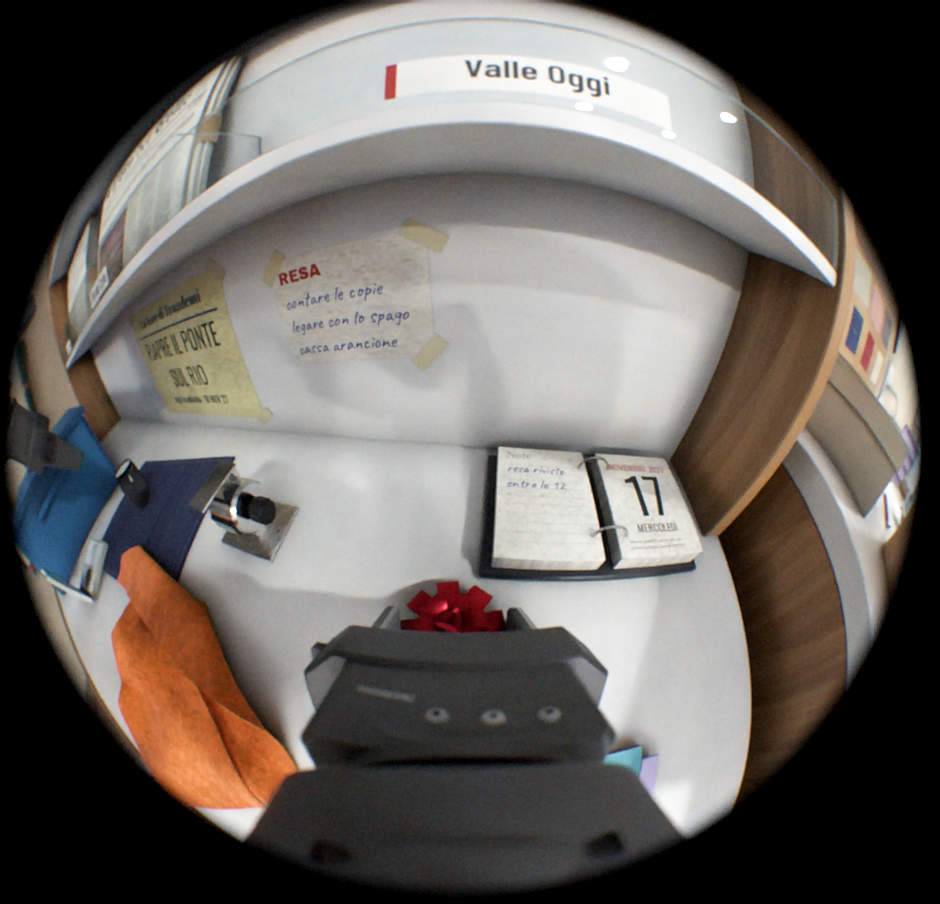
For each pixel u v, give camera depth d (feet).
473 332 0.692
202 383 0.891
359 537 0.697
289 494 0.795
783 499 0.435
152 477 0.783
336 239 0.540
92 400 0.859
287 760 0.222
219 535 0.648
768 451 0.409
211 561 0.576
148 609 0.341
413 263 0.581
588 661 0.247
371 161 0.289
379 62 0.170
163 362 0.819
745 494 0.490
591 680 0.241
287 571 0.600
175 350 0.774
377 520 0.740
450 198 0.467
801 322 0.251
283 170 0.218
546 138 0.200
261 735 0.253
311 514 0.743
